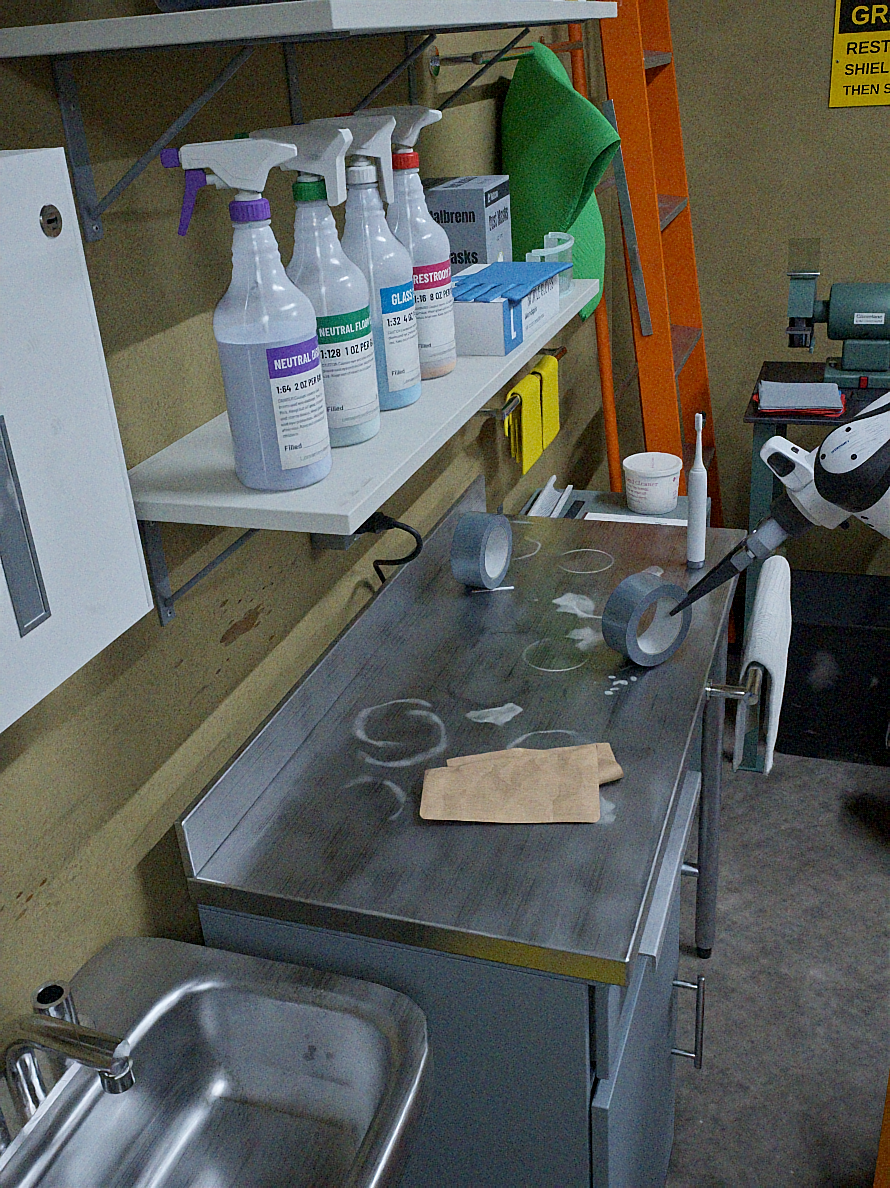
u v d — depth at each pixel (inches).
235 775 48.42
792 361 107.89
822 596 112.56
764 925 90.05
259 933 46.64
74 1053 35.02
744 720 61.44
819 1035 80.00
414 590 66.93
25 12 36.02
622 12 88.37
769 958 86.86
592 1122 45.25
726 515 129.11
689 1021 81.92
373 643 61.67
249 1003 42.03
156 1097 40.88
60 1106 37.28
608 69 90.21
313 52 54.37
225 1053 42.76
